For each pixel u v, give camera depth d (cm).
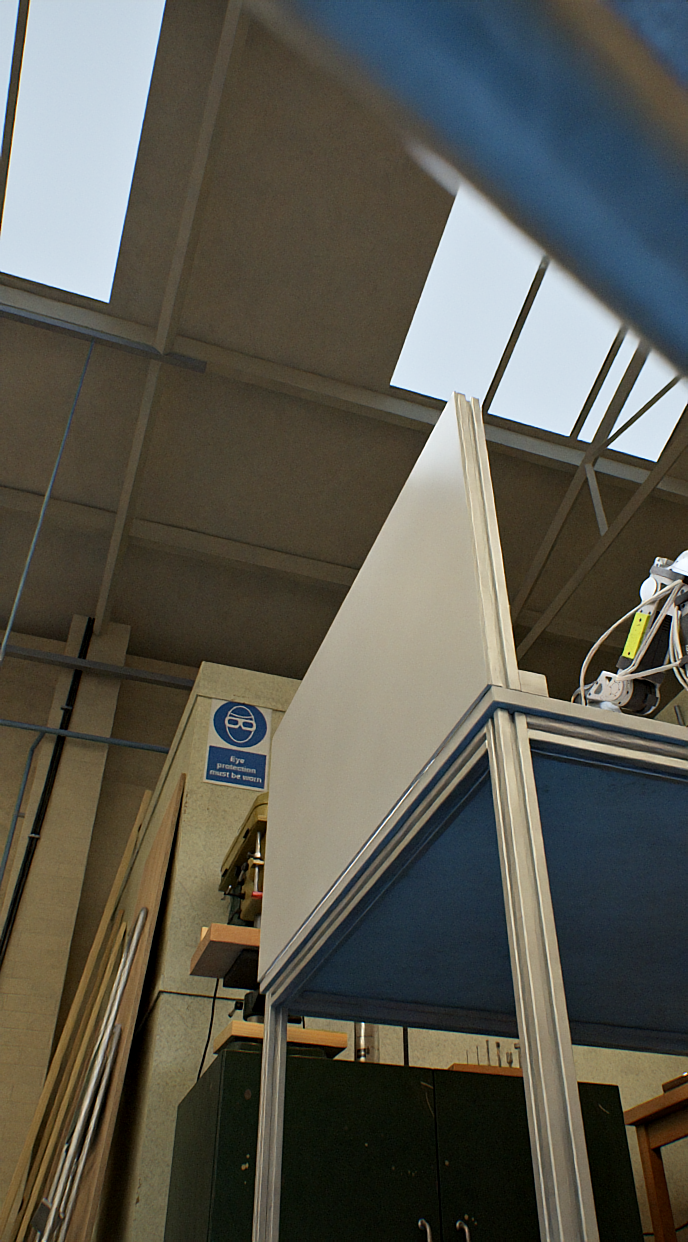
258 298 520.1
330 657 194.3
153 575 607.4
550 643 671.0
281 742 221.0
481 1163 230.9
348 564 618.2
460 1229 220.0
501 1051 310.8
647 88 9.0
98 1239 304.4
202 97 465.0
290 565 601.2
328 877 163.1
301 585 623.1
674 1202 299.4
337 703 181.6
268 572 597.9
